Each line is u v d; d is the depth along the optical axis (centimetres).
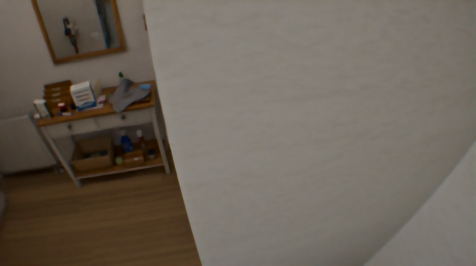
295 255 65.9
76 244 180.4
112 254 177.7
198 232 42.7
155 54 20.9
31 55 164.6
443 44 28.8
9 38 150.5
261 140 31.3
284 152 34.1
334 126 33.4
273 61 24.5
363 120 34.3
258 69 24.6
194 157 30.2
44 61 171.2
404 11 24.0
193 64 22.5
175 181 233.7
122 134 221.8
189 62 22.3
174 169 244.2
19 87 176.5
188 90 24.2
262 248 55.3
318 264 81.2
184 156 29.7
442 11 25.1
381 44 26.3
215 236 45.2
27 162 210.5
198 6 19.3
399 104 34.4
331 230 60.4
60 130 177.0
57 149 187.0
